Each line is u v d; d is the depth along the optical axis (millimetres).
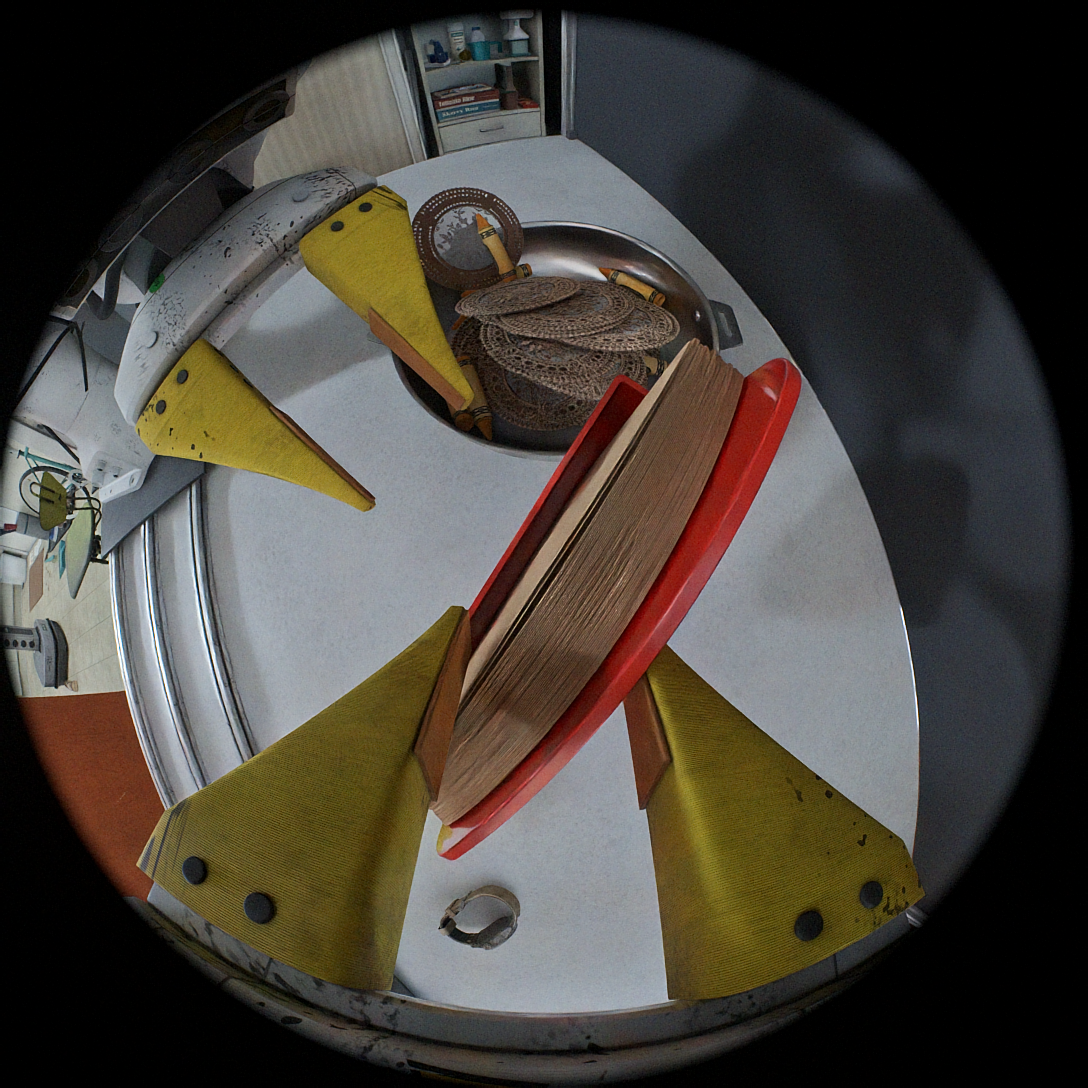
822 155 136
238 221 66
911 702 271
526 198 399
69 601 1252
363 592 312
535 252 338
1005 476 128
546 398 316
